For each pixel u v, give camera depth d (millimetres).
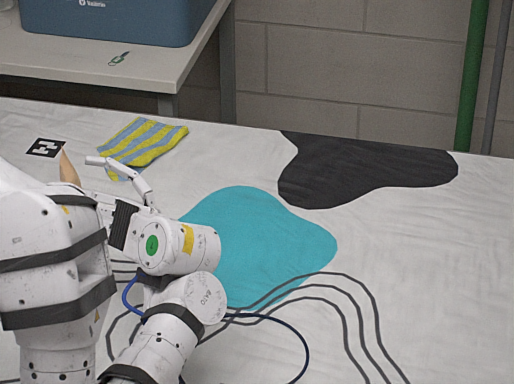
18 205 1129
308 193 1937
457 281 1731
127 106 2959
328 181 1968
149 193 1563
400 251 1796
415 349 1601
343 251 1797
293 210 1894
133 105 2952
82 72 2197
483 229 1845
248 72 2803
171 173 1993
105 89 2254
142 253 1471
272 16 2692
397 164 2014
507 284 1724
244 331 1636
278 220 1870
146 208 1558
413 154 2042
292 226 1855
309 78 2770
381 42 2662
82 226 1184
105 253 1242
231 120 2825
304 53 2732
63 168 1735
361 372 1562
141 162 1995
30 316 1136
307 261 1775
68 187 1236
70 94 2981
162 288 1459
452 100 2709
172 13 2228
